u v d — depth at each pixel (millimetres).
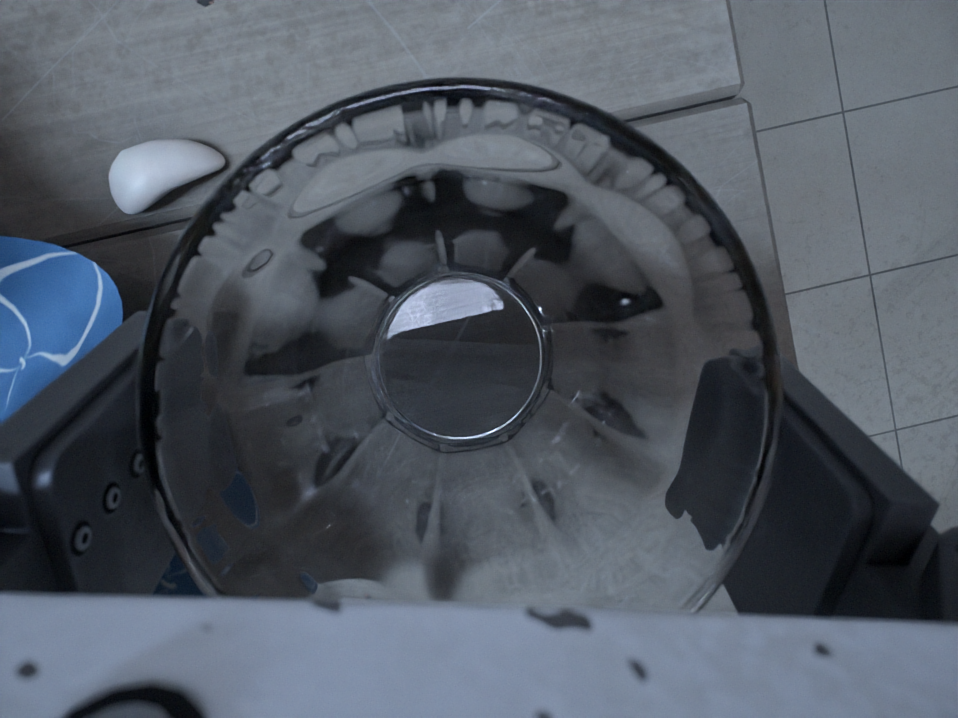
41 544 63
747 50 945
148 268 162
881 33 950
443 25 159
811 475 73
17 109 157
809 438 75
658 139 164
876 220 974
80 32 156
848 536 66
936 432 1008
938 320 992
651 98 163
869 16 947
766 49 946
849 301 984
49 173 159
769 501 82
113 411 71
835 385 995
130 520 77
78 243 164
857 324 988
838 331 987
